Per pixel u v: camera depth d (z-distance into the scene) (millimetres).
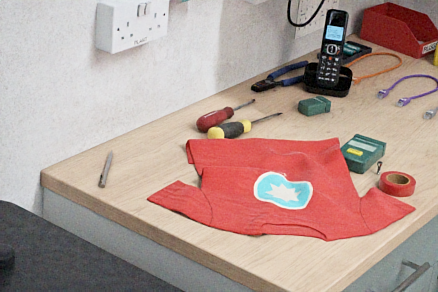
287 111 2024
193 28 1934
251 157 1800
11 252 1396
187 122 1933
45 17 1596
